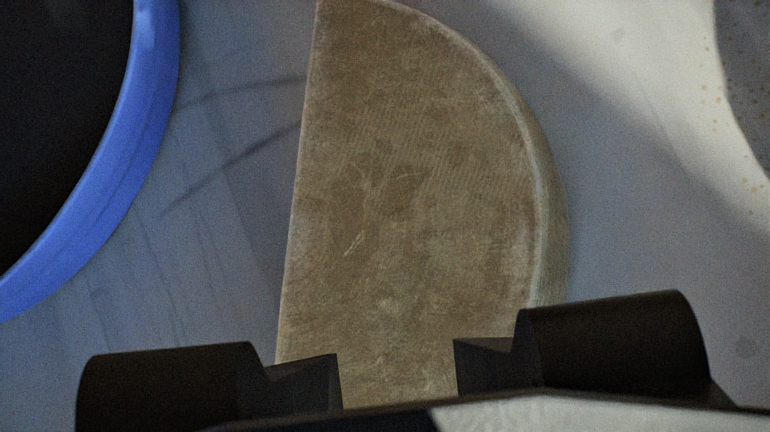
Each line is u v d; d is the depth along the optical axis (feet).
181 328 1.279
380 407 0.389
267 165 1.284
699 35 1.142
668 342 0.515
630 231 1.125
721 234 1.093
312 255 1.129
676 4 1.157
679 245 1.105
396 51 1.146
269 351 1.235
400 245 1.101
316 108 1.161
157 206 1.324
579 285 1.131
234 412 0.515
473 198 1.087
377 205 1.117
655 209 1.121
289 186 1.269
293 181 1.268
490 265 1.070
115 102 1.363
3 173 1.394
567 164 1.162
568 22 1.194
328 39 1.173
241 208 1.285
